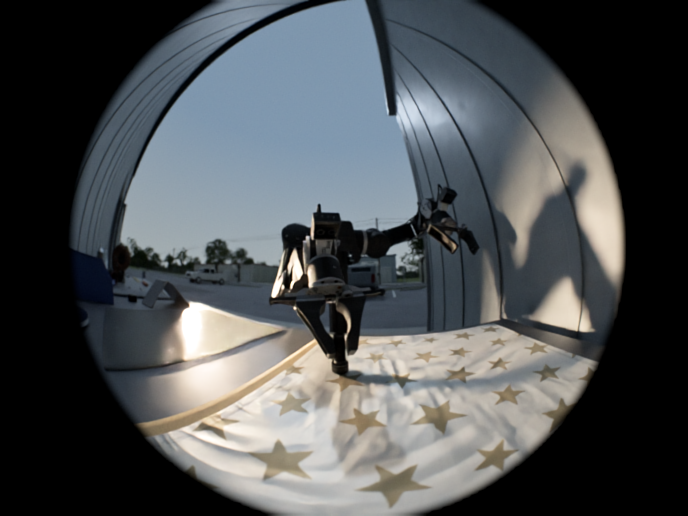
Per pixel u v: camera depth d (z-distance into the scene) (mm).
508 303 307
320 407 111
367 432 76
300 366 196
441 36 201
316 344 290
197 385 90
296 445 58
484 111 272
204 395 81
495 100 203
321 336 187
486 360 140
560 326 103
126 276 593
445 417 74
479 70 180
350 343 185
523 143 182
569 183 87
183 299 411
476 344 196
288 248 523
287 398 119
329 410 107
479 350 174
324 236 271
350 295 238
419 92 725
